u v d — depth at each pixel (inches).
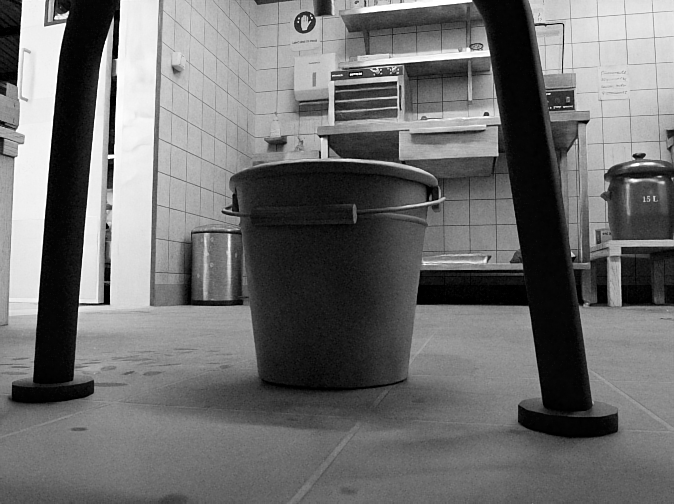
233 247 103.64
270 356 20.30
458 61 124.25
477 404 16.99
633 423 14.43
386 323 19.91
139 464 11.10
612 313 74.22
